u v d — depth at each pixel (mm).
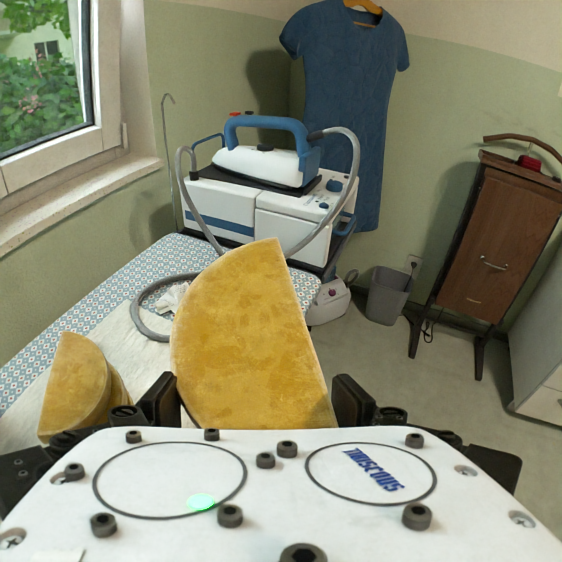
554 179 1025
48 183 664
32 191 630
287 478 54
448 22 991
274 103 1370
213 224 740
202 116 964
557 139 1040
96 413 293
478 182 1167
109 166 792
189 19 737
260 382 139
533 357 1251
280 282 176
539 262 1368
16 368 427
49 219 575
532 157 1137
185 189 615
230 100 1067
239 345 151
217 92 984
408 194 1516
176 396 136
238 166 704
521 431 1239
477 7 903
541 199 1039
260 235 700
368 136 1218
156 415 108
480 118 1161
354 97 1072
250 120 650
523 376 1287
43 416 264
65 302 704
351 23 881
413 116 1292
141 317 538
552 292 1240
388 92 1126
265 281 176
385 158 1464
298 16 820
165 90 779
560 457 1105
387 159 1463
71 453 58
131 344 490
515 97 1040
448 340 1707
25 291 590
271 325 159
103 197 725
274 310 165
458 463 60
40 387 407
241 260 185
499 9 868
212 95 967
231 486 51
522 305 1534
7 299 551
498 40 943
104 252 784
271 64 1223
